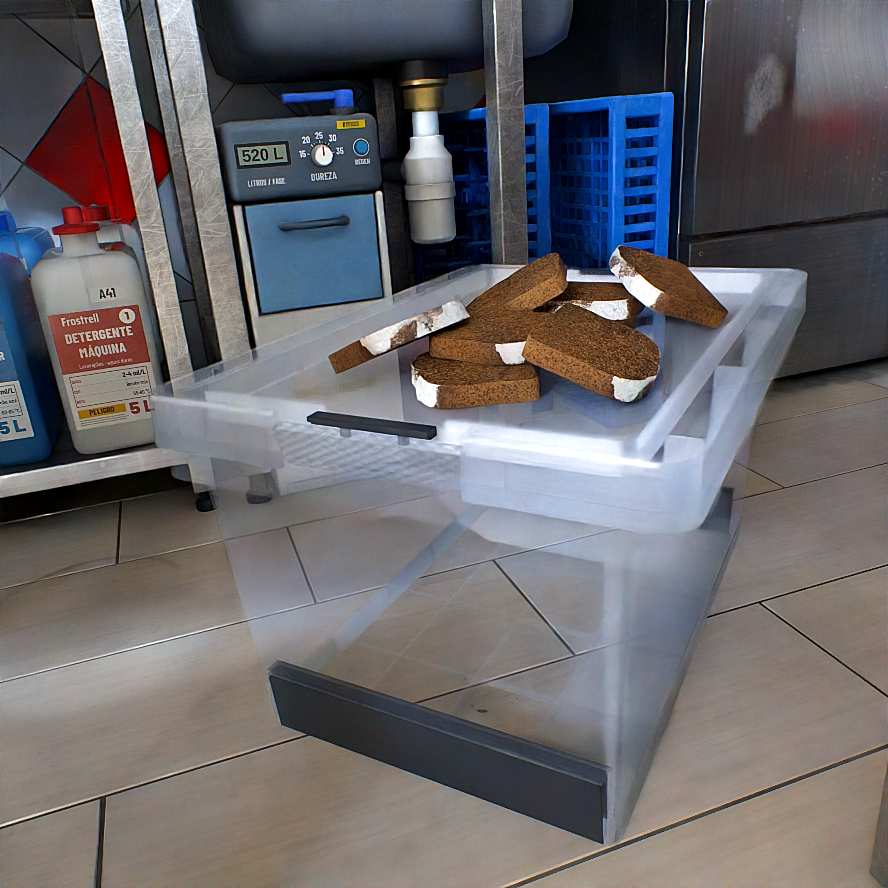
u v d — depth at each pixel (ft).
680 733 2.132
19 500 3.895
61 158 4.879
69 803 2.055
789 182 4.040
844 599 2.652
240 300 3.329
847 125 4.047
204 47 4.942
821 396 4.480
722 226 3.992
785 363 4.443
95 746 2.244
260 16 3.211
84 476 3.393
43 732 2.314
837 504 3.275
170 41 2.940
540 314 2.182
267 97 5.153
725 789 1.949
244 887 1.787
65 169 4.905
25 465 3.375
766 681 2.301
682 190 3.963
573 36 4.640
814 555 2.920
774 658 2.394
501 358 1.929
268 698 2.381
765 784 1.955
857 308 4.487
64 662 2.625
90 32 4.721
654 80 4.004
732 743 2.087
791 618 2.573
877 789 1.921
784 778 1.969
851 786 1.934
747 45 3.712
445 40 3.484
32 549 3.398
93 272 3.186
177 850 1.894
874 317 4.552
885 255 4.428
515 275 2.486
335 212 3.338
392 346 1.946
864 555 2.898
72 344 3.236
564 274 2.322
